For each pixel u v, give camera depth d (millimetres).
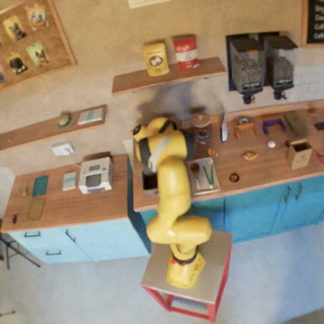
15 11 1111
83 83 1534
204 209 1614
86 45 1352
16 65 1359
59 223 1697
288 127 1674
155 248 1384
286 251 1997
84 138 1860
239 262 2040
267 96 1689
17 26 1179
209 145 1702
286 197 1610
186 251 1096
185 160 1660
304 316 1596
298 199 1663
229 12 1254
